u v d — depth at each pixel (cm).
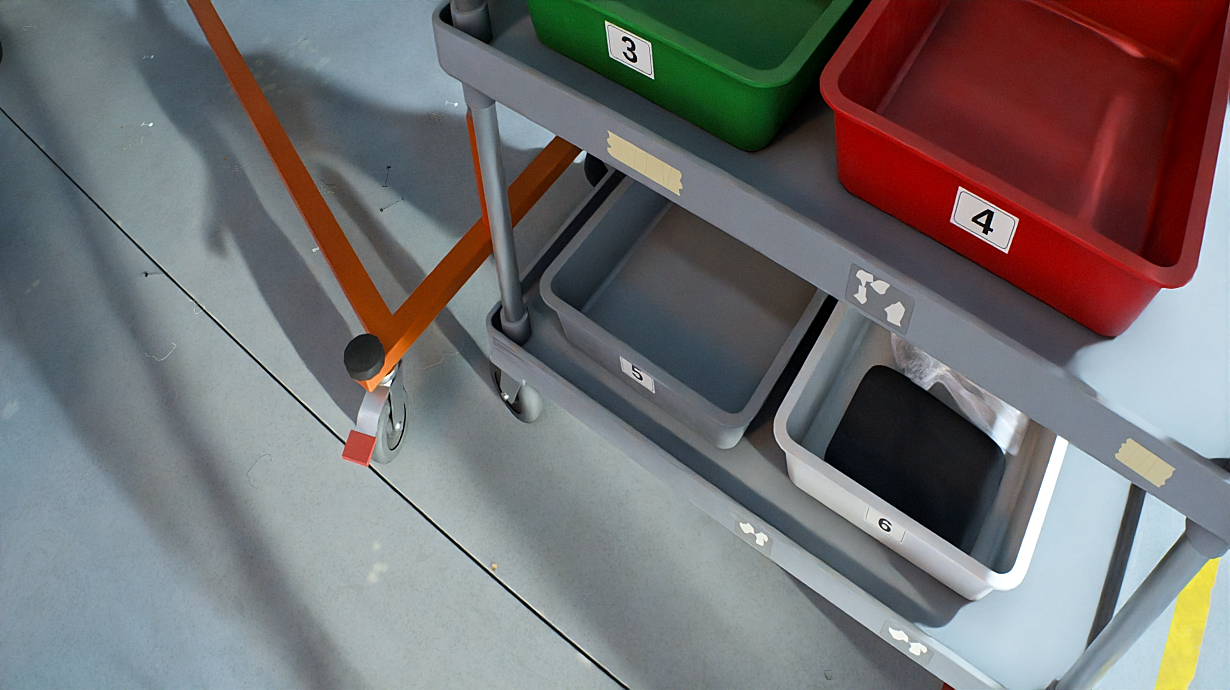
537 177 130.7
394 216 148.9
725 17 83.6
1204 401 59.2
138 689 103.7
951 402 105.6
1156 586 64.8
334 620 109.6
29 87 174.7
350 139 160.3
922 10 80.2
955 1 85.7
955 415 101.8
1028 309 64.1
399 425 119.3
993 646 89.0
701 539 115.8
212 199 152.7
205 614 109.6
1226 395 59.4
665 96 74.9
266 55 176.2
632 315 113.5
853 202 70.3
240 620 109.3
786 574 112.8
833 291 67.0
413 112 164.0
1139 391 59.8
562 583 112.6
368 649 107.5
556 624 109.5
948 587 92.9
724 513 97.8
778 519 98.0
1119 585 90.0
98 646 106.7
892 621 88.5
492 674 105.9
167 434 125.1
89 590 111.0
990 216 61.9
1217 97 65.0
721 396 106.6
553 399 108.7
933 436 99.9
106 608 109.7
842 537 96.6
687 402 96.6
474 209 149.4
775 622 109.2
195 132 163.3
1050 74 79.3
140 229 149.0
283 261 143.8
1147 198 70.2
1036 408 60.1
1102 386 60.1
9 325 137.2
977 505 95.3
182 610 109.8
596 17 73.7
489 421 126.2
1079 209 69.4
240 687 104.4
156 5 189.6
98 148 162.0
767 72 65.7
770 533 94.0
